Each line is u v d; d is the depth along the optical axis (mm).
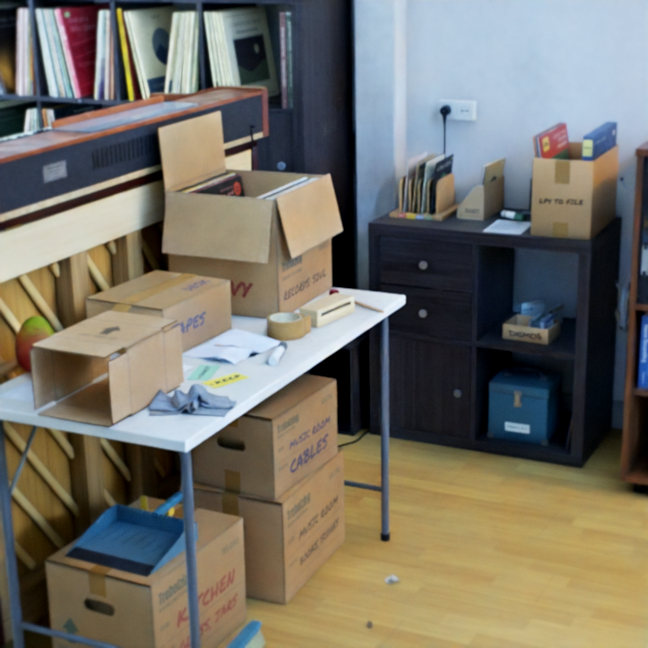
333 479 3814
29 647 3412
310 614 3545
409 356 4599
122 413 2858
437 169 4517
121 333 2939
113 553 3238
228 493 3569
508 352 4813
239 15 4668
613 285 4537
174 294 3333
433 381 4585
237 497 3556
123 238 3595
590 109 4502
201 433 2817
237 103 4000
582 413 4375
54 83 4936
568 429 4654
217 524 3392
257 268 3538
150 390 2950
